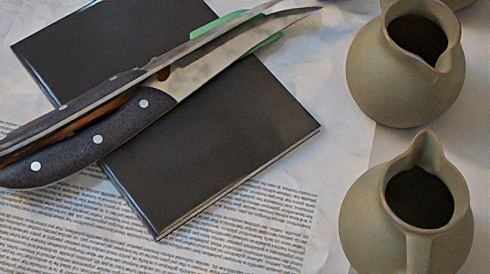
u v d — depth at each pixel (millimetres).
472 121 665
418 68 592
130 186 612
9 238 597
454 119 666
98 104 616
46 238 598
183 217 601
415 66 593
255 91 662
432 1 610
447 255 533
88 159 611
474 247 606
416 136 543
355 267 565
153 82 649
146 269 588
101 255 593
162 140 634
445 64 583
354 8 724
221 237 603
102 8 702
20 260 589
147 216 600
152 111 633
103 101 618
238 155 630
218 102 655
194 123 644
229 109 652
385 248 533
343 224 563
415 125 638
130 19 697
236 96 659
